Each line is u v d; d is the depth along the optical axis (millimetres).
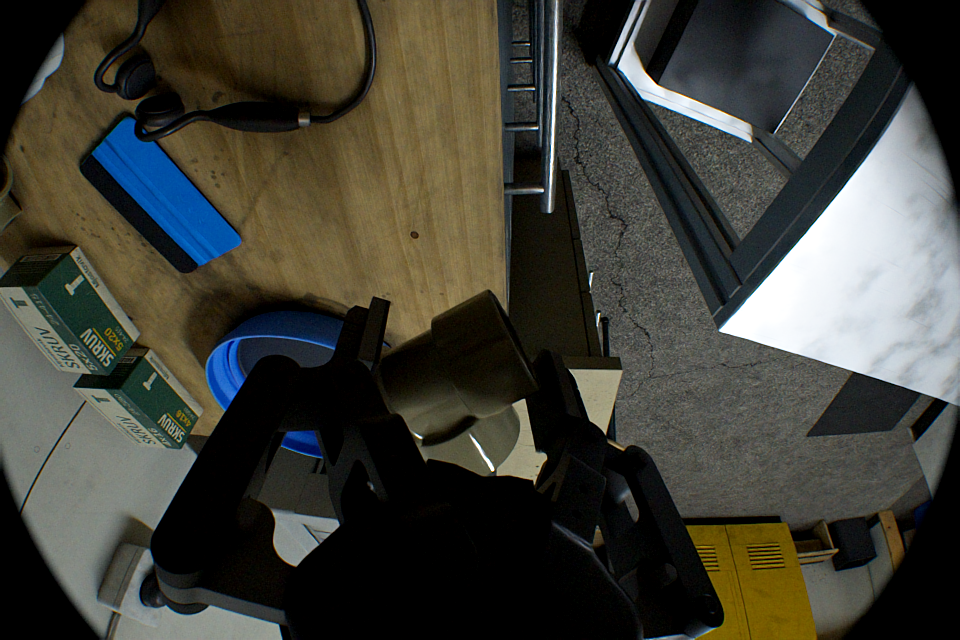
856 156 247
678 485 2381
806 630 2050
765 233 324
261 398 102
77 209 275
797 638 2031
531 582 90
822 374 1655
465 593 85
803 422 1891
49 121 228
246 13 189
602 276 1419
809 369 1641
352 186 250
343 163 241
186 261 295
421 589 82
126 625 452
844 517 2640
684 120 1055
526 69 1012
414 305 312
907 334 335
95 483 445
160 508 545
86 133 235
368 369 124
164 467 559
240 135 233
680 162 528
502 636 81
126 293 331
